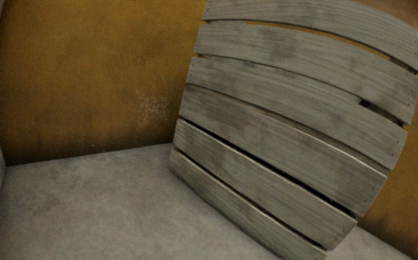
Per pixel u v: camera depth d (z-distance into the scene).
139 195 0.384
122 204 0.339
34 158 0.328
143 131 0.603
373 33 0.132
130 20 0.388
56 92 0.328
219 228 0.349
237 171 0.349
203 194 0.427
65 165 0.379
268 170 0.300
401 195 0.265
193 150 0.437
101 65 0.394
